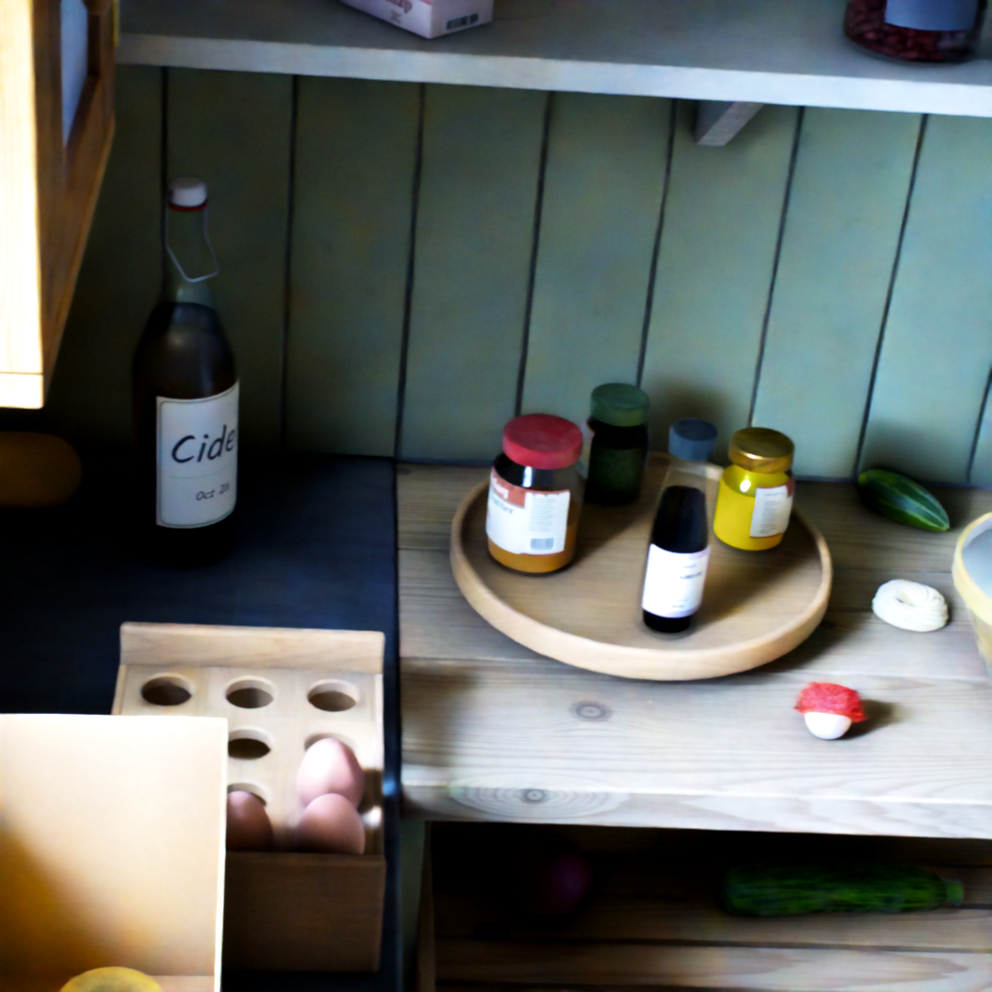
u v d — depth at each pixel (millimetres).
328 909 1347
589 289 1839
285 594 1727
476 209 1796
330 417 1891
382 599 1732
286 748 1465
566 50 1488
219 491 1717
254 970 1372
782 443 1744
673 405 1901
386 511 1843
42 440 1776
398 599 1738
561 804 1560
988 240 1832
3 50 1041
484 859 1900
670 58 1492
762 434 1753
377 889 1341
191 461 1688
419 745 1580
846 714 1602
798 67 1497
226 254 1806
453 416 1896
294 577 1748
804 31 1561
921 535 1881
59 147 1155
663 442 1919
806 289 1848
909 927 1871
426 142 1763
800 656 1713
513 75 1475
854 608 1777
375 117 1750
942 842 1930
